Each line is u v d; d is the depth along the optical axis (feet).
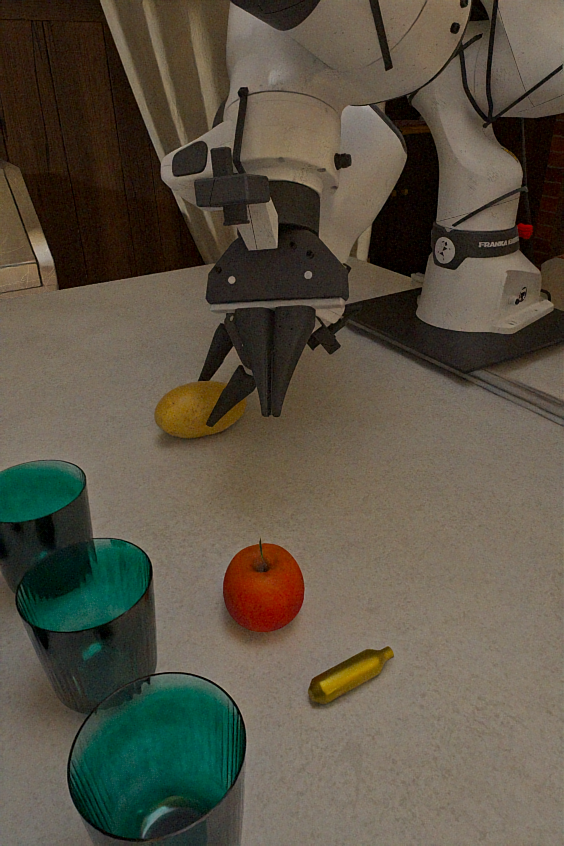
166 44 5.733
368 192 1.838
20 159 6.300
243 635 1.476
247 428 2.340
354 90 1.422
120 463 2.141
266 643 1.454
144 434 2.312
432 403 2.496
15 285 4.991
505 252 2.824
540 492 1.960
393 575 1.645
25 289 5.063
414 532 1.798
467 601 1.561
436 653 1.423
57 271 6.946
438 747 1.224
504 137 11.725
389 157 1.807
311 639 1.463
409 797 1.141
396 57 1.263
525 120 11.254
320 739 1.243
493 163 2.642
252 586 1.380
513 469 2.075
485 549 1.730
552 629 1.479
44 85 6.149
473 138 2.682
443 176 2.782
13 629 1.502
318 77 1.372
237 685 1.355
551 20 2.278
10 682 1.370
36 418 2.433
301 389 2.624
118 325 3.331
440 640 1.455
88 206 6.839
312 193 1.440
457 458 2.139
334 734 1.252
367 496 1.954
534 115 2.519
